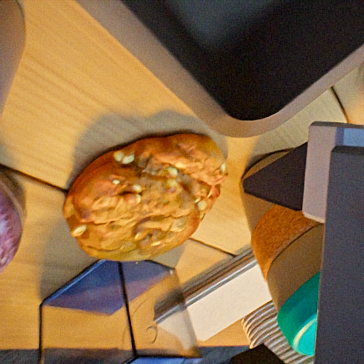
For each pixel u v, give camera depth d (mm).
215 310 361
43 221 200
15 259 210
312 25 156
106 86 162
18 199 170
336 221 70
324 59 144
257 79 156
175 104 187
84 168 188
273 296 200
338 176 70
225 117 132
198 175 208
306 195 92
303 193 97
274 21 168
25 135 161
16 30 116
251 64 162
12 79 111
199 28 160
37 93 150
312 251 184
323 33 151
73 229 188
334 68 141
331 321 69
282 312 185
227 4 158
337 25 149
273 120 146
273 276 198
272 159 246
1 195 155
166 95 180
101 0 87
